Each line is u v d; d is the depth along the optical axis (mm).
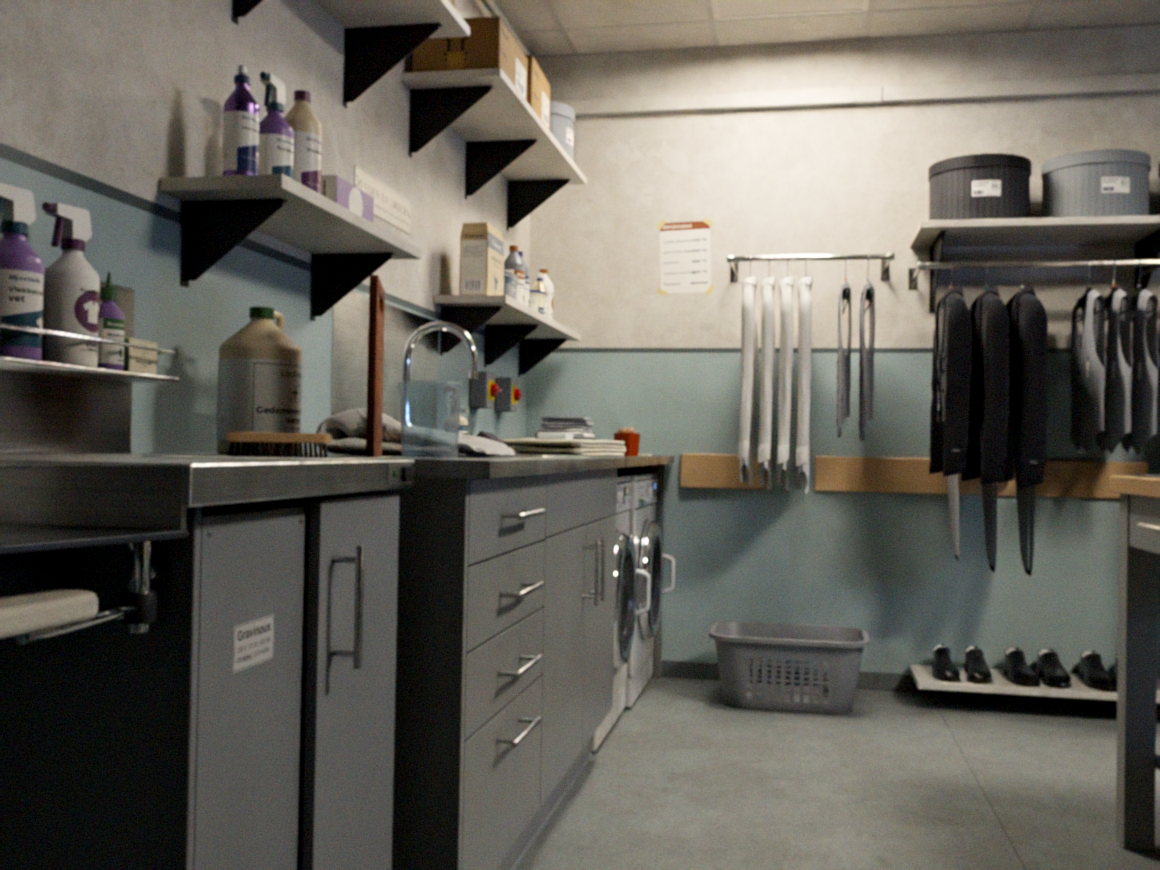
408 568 1863
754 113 4557
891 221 4441
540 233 4728
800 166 4516
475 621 1911
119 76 1882
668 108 4588
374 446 1982
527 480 2262
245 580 1315
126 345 1704
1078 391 4032
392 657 1746
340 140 2785
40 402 1649
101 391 1792
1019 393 3900
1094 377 3833
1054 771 3313
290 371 2016
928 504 4393
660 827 2756
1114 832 2782
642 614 4073
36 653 1239
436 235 3528
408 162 3267
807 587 4480
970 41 4393
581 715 2876
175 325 2062
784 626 4324
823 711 3982
